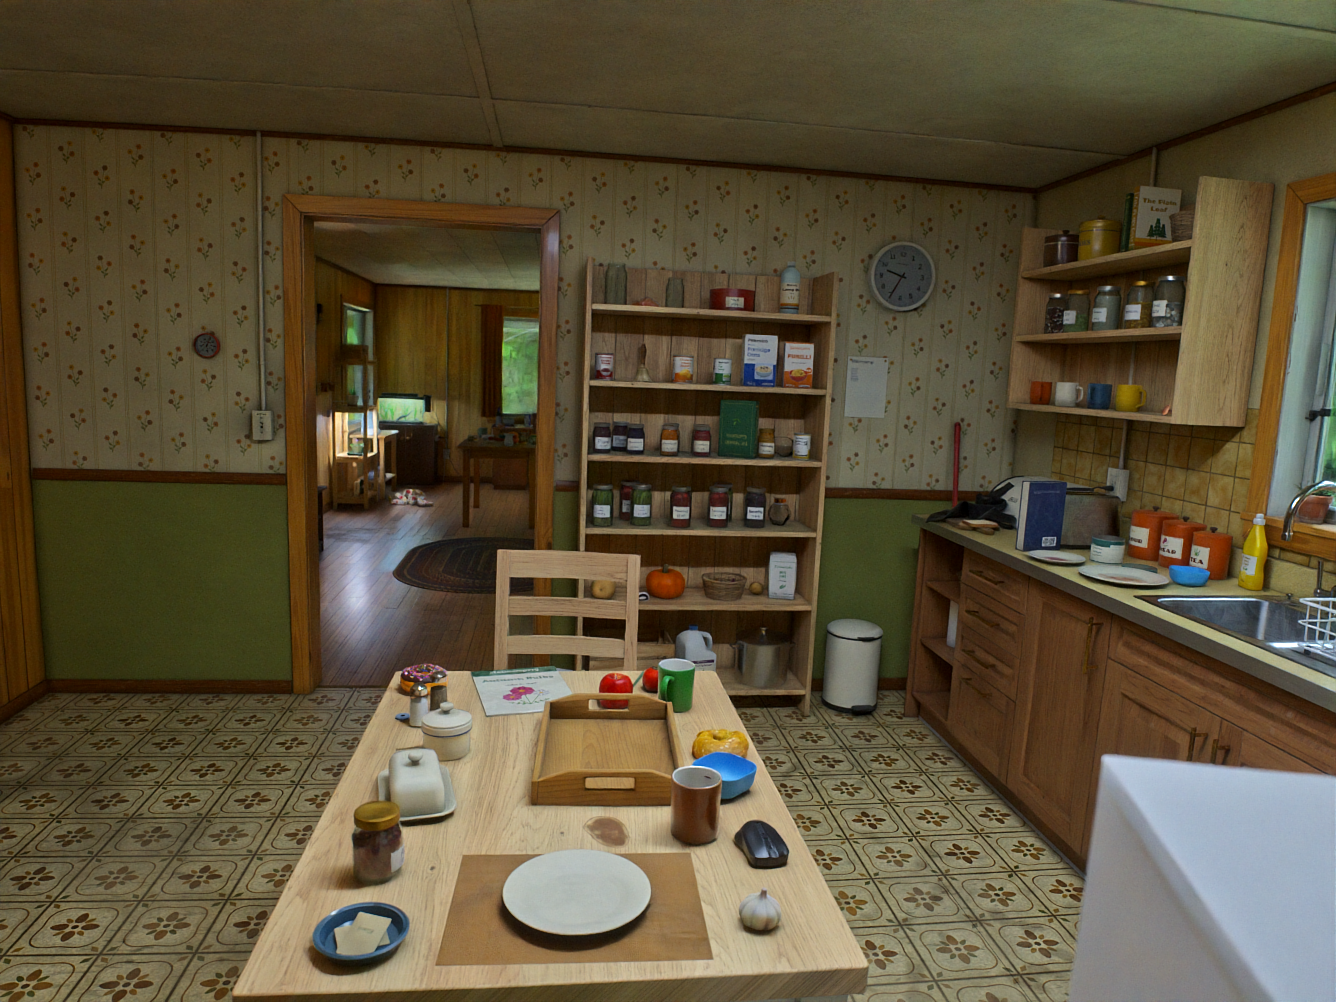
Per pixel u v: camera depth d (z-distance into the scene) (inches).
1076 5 79.04
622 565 98.55
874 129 123.22
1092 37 86.16
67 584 143.85
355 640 181.93
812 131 125.82
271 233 139.69
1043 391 140.66
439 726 62.35
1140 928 14.45
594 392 150.01
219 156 136.83
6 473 133.75
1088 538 121.67
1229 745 78.80
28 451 139.51
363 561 253.25
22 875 94.51
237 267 139.80
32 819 106.10
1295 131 99.46
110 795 113.20
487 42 95.68
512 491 405.62
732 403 145.39
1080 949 17.44
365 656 172.45
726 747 63.76
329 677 160.09
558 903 46.17
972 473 162.05
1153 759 89.09
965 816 118.53
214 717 139.77
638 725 70.11
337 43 97.28
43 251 135.48
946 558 148.37
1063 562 109.32
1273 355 101.97
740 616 159.82
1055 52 90.75
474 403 424.04
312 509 150.05
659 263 148.60
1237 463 108.17
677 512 145.07
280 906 45.16
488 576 240.84
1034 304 143.29
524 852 51.58
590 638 99.17
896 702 160.13
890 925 93.89
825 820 116.14
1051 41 87.87
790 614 161.04
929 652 150.69
